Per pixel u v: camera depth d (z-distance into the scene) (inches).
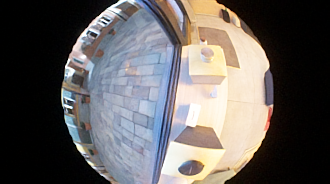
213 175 15.44
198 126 15.66
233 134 24.96
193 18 38.21
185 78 20.07
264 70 15.47
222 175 11.29
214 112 16.21
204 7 27.19
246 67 25.73
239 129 23.96
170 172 6.36
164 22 12.55
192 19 39.76
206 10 30.99
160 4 7.32
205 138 8.91
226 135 26.60
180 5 21.34
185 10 28.24
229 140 25.10
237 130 24.41
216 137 9.11
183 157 6.43
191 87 19.18
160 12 9.51
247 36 20.67
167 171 6.53
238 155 18.19
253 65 22.65
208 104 17.07
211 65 12.09
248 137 19.04
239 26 21.13
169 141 18.88
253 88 22.94
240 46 27.01
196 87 18.73
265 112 13.81
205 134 10.61
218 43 33.81
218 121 15.42
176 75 20.13
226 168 18.11
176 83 19.83
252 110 21.85
